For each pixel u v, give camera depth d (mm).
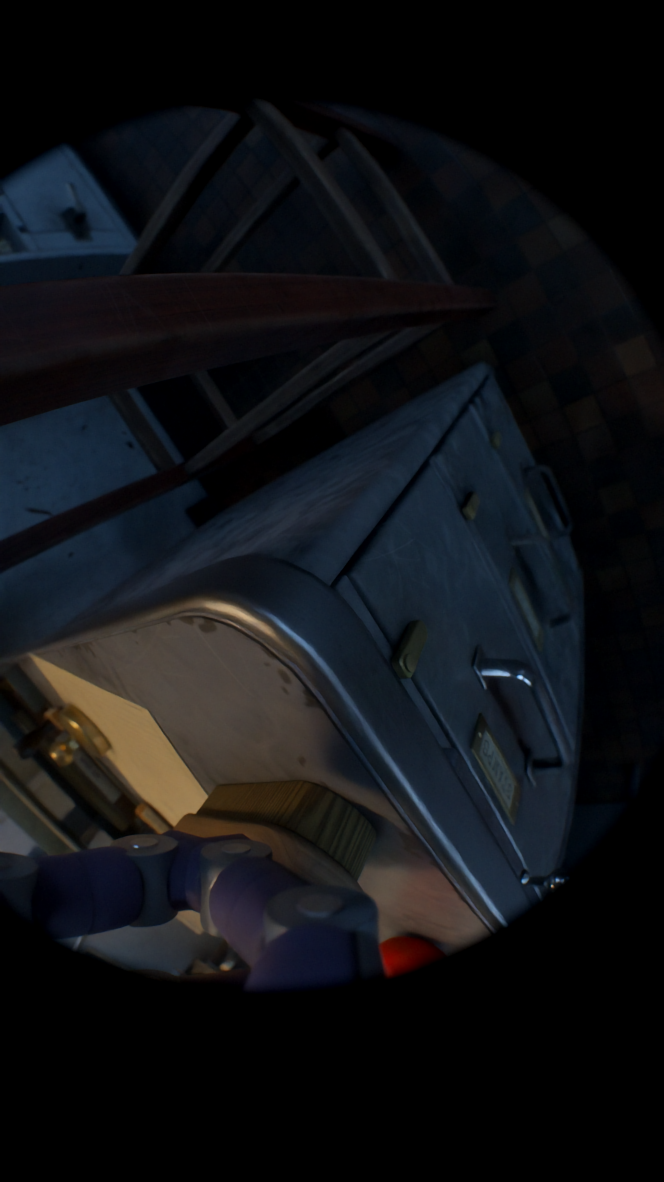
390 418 562
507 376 641
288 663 124
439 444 334
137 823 494
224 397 1005
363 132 445
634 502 616
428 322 414
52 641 312
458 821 146
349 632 134
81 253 712
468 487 333
